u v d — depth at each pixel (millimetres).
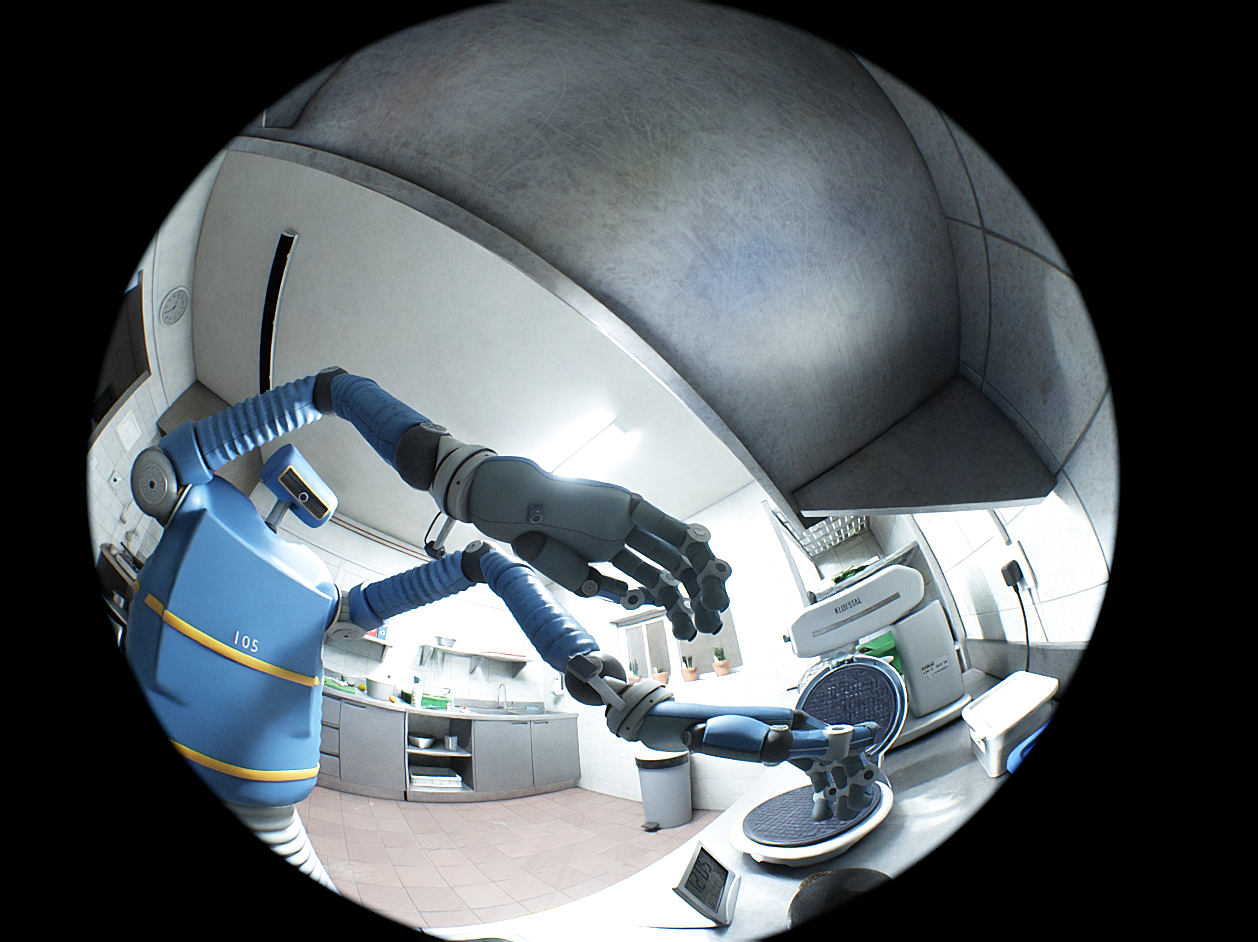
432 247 790
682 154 78
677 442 1761
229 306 487
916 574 345
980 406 134
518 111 51
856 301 137
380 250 725
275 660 207
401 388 1294
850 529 1255
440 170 73
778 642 1401
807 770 135
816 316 153
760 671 1372
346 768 601
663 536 269
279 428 311
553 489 265
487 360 1257
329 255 639
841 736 107
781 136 54
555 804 1156
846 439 253
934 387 188
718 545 2105
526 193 96
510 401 1453
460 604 2620
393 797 663
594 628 2588
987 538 189
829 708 271
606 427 1636
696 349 180
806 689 341
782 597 1543
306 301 759
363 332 1003
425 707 1439
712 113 51
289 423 328
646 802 934
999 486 104
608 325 136
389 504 2058
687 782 1007
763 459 271
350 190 432
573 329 1184
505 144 69
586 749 1811
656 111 55
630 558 310
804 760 146
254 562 242
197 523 134
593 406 1522
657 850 499
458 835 498
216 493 206
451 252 829
